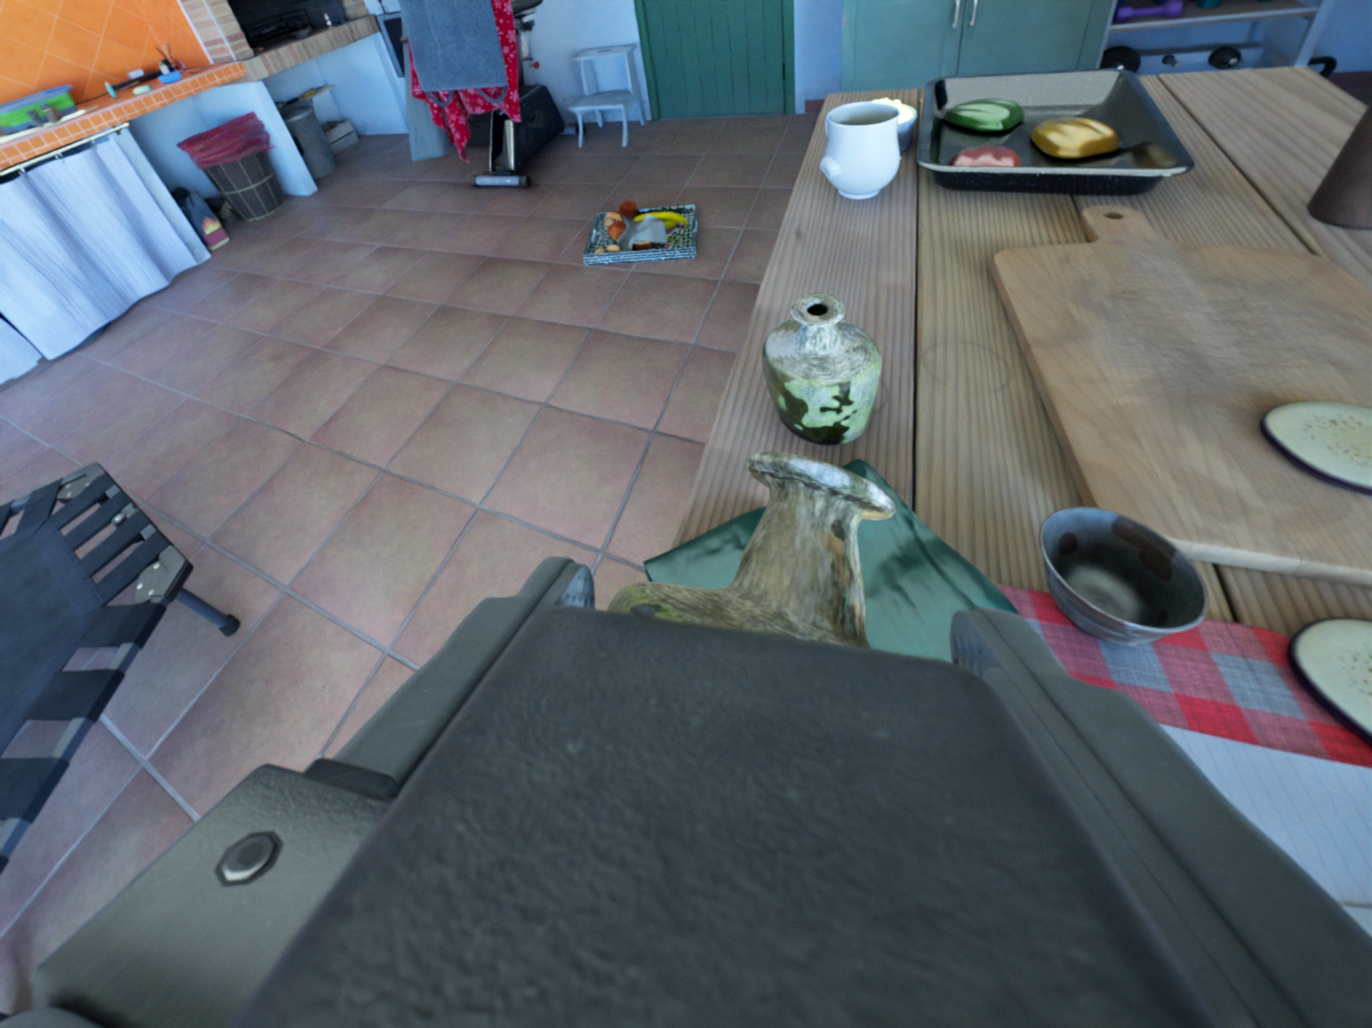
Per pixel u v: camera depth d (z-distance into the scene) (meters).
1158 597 0.305
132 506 1.391
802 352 0.424
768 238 2.216
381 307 2.418
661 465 1.460
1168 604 0.298
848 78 2.581
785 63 3.057
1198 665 0.298
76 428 2.164
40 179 2.608
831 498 0.134
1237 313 0.453
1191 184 0.626
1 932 0.971
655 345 1.845
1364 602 0.305
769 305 0.612
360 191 3.692
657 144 3.258
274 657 1.264
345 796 0.052
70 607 1.191
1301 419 0.366
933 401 0.467
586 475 1.485
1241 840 0.056
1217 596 0.321
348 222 3.292
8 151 2.517
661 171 2.942
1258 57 2.146
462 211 3.069
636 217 2.501
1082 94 0.827
